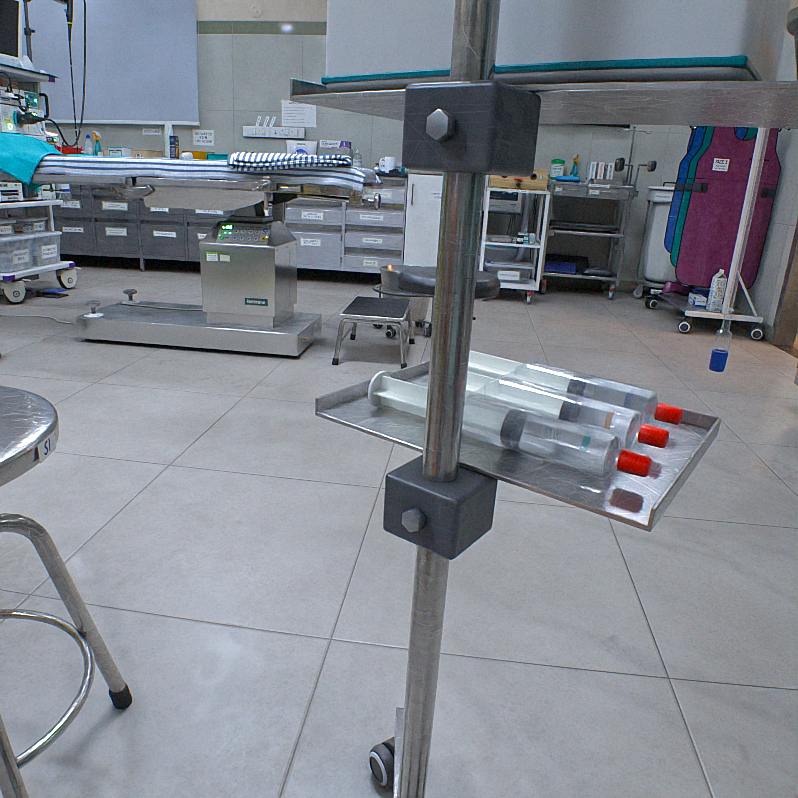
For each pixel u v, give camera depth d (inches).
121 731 34.99
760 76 13.05
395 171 176.16
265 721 36.49
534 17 13.81
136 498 60.64
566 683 40.67
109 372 97.35
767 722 37.86
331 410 20.25
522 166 13.70
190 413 82.76
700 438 19.64
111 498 60.32
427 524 16.02
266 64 196.98
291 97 17.53
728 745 36.14
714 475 72.95
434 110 13.03
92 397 86.41
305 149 202.53
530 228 204.47
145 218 188.33
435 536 15.95
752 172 136.01
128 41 196.99
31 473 64.09
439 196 176.18
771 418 93.64
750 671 42.19
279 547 54.16
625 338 140.42
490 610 47.58
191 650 41.67
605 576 52.52
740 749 35.86
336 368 105.83
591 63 13.32
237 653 41.71
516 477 16.31
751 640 45.31
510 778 33.66
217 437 75.80
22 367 97.45
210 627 43.97
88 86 203.21
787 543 58.82
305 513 59.92
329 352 115.20
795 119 13.99
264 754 34.29
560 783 33.45
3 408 27.12
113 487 62.43
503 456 17.53
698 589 51.24
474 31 12.60
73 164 100.36
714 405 98.11
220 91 201.37
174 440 74.23
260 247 105.03
